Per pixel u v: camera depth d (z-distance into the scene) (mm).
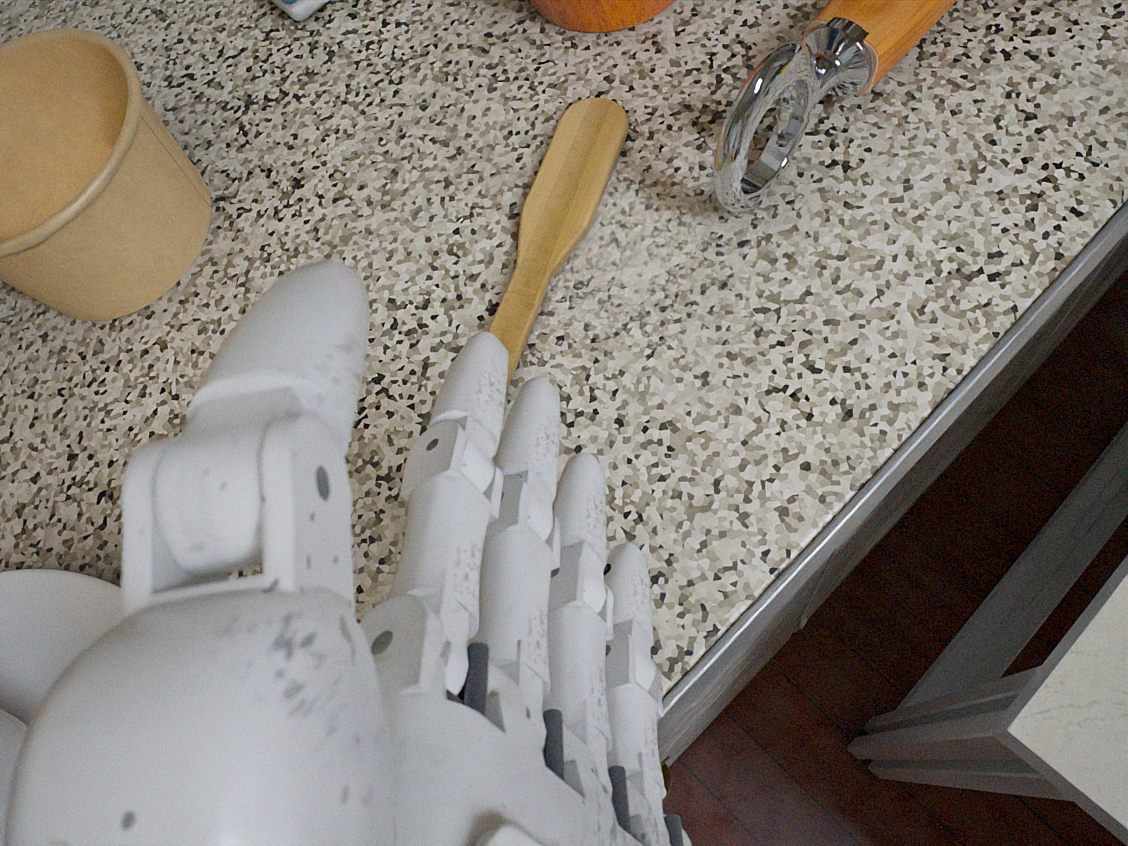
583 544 181
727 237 271
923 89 278
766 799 1027
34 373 304
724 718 1070
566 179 284
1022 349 751
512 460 176
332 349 80
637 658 180
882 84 281
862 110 279
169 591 63
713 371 255
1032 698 380
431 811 96
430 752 102
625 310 268
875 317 252
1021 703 390
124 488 66
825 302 257
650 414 254
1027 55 275
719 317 261
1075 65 271
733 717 1068
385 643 119
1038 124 265
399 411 270
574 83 305
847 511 233
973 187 261
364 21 337
